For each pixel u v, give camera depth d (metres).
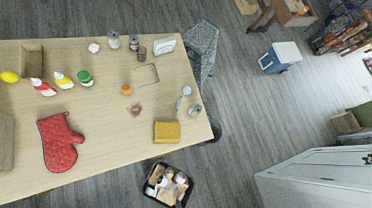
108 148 0.912
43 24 1.918
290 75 2.908
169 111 1.086
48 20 1.950
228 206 1.878
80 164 0.851
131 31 2.236
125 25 2.238
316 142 2.585
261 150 2.242
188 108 1.133
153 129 1.011
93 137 0.908
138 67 1.120
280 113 2.554
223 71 2.483
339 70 3.409
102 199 1.557
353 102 3.198
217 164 1.998
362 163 1.465
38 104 0.881
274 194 1.808
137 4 2.412
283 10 2.164
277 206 1.801
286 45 2.490
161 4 2.549
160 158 1.828
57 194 1.475
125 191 1.632
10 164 0.753
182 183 1.345
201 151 1.991
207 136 1.109
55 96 0.917
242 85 2.506
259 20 2.635
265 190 1.932
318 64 3.262
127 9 2.332
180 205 1.254
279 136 2.407
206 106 2.207
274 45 2.422
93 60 1.044
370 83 3.595
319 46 3.320
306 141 2.530
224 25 2.815
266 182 1.890
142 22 2.336
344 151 1.927
